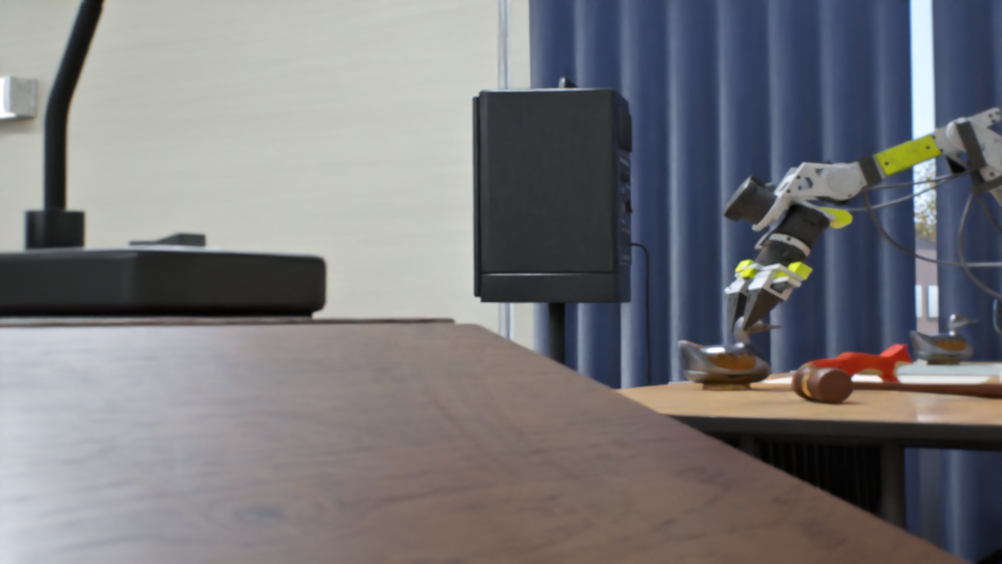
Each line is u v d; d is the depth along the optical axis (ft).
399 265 15.073
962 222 7.136
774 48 12.415
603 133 10.081
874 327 11.997
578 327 13.247
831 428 4.966
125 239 16.861
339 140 15.486
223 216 16.191
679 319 12.679
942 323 11.740
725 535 1.593
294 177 15.748
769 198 6.981
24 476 1.138
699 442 1.939
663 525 1.554
